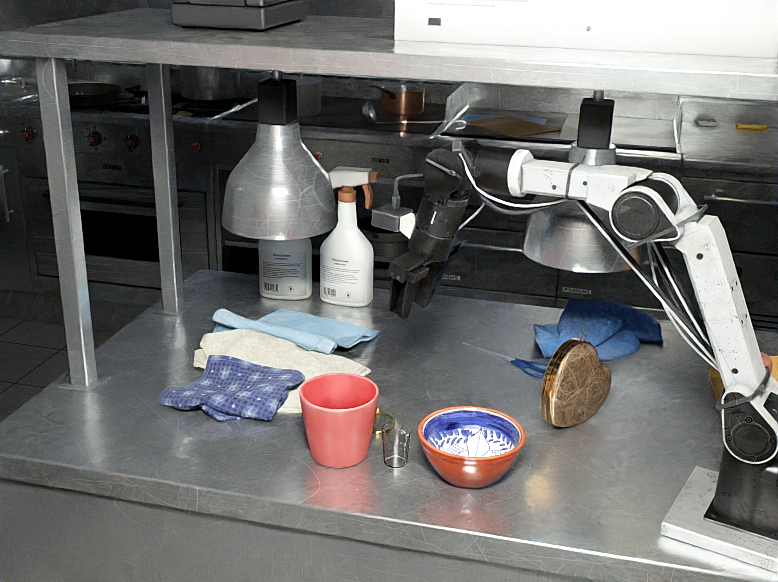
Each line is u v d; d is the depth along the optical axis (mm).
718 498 1156
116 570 1330
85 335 1449
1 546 1369
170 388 1436
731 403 1085
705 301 1086
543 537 1141
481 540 1149
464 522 1167
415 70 1150
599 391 1396
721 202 3041
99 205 3608
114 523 1300
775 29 1163
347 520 1187
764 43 1171
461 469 1194
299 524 1208
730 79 1066
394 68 1155
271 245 1787
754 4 1158
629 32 1200
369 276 1787
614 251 1293
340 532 1196
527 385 1512
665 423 1406
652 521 1176
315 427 1250
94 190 3590
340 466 1272
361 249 1760
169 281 1733
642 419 1416
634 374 1556
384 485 1239
